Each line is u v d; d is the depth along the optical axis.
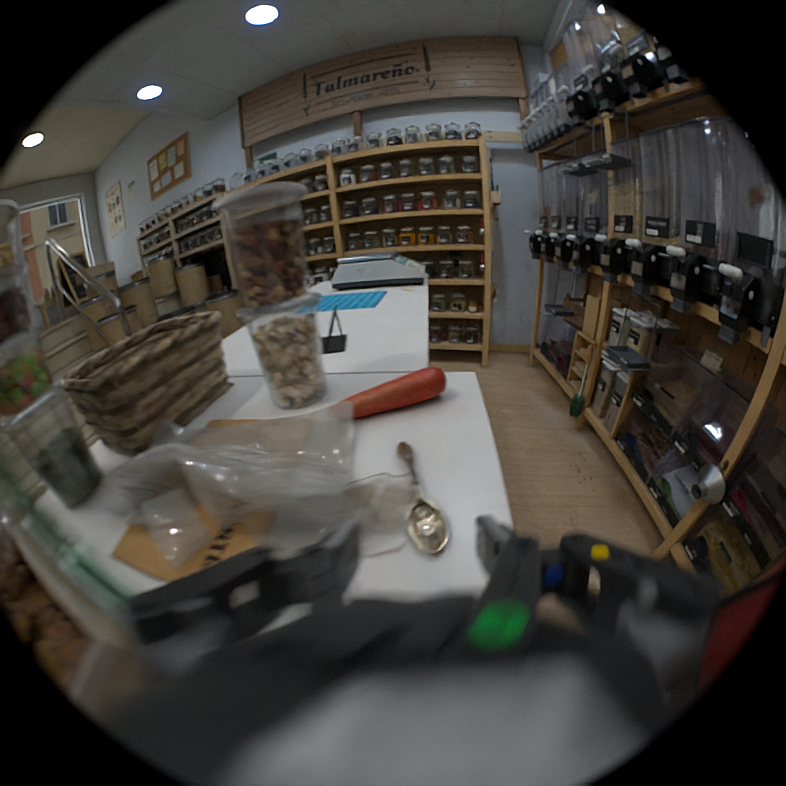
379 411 0.358
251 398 0.432
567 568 0.070
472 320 2.433
